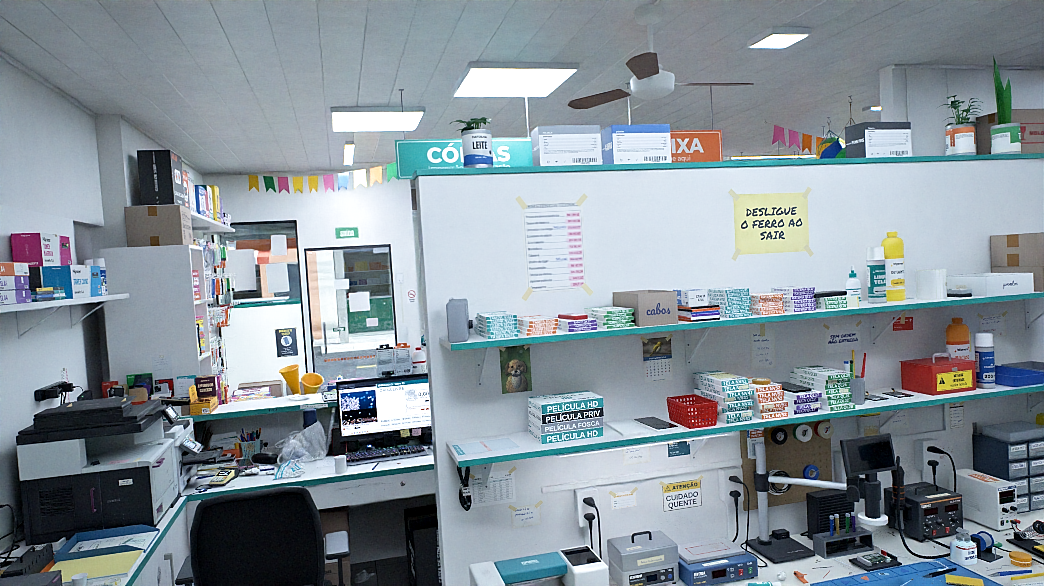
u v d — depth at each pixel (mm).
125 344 4058
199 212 5403
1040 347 2767
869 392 2524
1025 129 4283
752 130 6429
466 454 2017
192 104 4265
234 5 2765
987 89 4518
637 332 2079
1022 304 2739
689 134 4496
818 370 2367
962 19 3506
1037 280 2489
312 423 3920
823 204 2504
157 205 4489
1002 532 2420
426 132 5590
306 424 3916
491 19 3098
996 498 2415
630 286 2329
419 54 3542
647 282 2344
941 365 2410
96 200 4284
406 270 7549
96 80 3652
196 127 4906
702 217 2387
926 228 2617
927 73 4400
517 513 2252
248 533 2579
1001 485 2423
